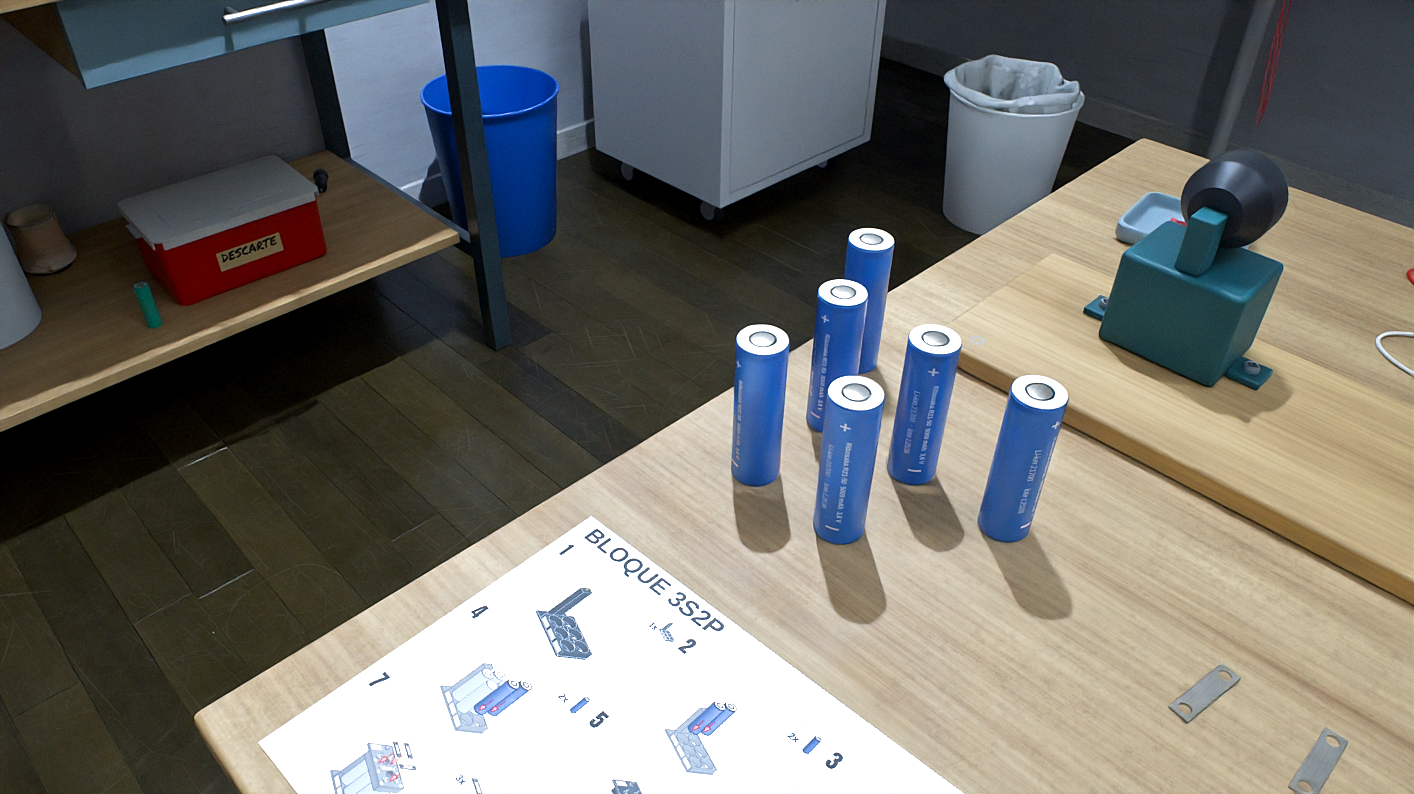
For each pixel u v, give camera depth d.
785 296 1.952
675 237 2.132
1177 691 0.347
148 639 1.285
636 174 2.290
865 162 2.435
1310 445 0.434
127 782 1.125
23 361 1.395
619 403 1.684
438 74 2.098
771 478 0.428
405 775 0.319
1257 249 0.595
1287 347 0.514
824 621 0.371
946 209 2.204
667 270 2.025
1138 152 0.702
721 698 0.343
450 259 2.052
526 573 0.387
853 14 2.074
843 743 0.330
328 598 1.344
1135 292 0.471
